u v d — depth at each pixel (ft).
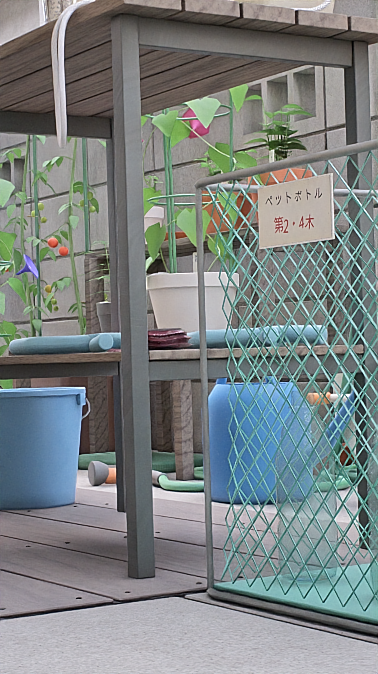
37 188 15.643
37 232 14.562
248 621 4.766
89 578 5.680
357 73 6.265
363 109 6.277
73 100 7.508
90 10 5.719
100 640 4.525
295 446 4.868
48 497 8.436
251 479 8.436
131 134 5.649
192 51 5.849
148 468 5.648
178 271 13.234
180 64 6.669
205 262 12.846
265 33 6.024
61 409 8.443
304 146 11.129
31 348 6.869
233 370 5.891
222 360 5.864
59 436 8.449
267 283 10.650
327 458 4.717
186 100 7.610
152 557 5.647
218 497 8.604
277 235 4.832
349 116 6.296
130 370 5.627
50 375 7.842
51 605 5.085
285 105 12.112
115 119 5.687
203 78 7.053
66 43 6.154
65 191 15.096
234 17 5.776
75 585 5.516
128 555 5.668
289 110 11.748
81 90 7.236
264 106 12.043
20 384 12.415
